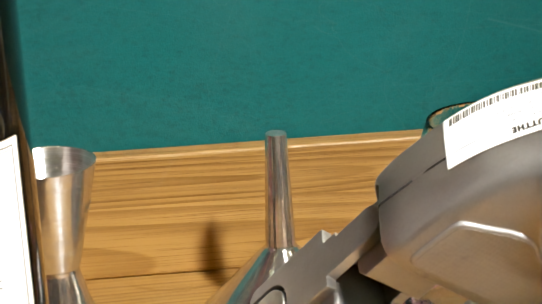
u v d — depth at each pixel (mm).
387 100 791
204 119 785
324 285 407
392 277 399
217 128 787
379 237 398
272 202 703
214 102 782
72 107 776
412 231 381
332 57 780
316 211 792
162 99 779
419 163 389
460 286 391
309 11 771
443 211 376
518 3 780
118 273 793
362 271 400
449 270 386
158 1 761
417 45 782
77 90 773
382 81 787
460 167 376
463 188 373
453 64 788
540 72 794
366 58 782
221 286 733
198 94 780
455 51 785
